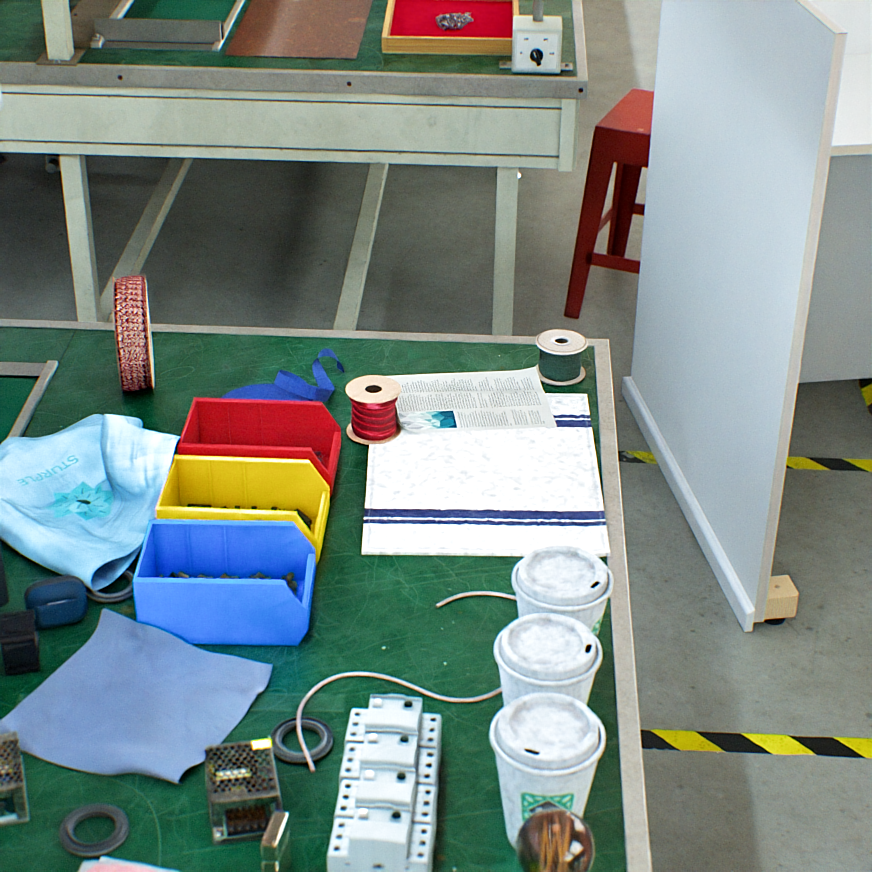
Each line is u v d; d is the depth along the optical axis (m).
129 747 1.467
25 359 2.093
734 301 2.804
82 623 1.633
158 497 1.733
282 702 1.535
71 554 1.679
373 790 1.341
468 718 1.519
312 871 1.356
